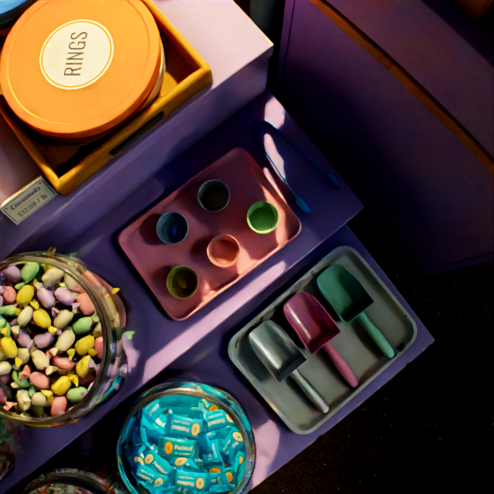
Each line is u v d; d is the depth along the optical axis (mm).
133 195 1010
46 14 761
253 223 999
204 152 1013
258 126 1015
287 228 1003
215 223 1004
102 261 1005
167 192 1010
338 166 1450
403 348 1172
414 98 867
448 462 1575
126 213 1009
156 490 1028
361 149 1231
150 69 753
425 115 882
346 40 885
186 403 1010
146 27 757
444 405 1583
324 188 1010
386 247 1606
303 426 1177
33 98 754
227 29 830
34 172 821
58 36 758
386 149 1122
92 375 829
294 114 1391
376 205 1456
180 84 781
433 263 1447
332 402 1184
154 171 990
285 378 1147
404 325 1191
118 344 831
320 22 900
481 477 1572
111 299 832
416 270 1602
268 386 1189
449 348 1591
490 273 1601
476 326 1594
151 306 1001
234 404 1027
